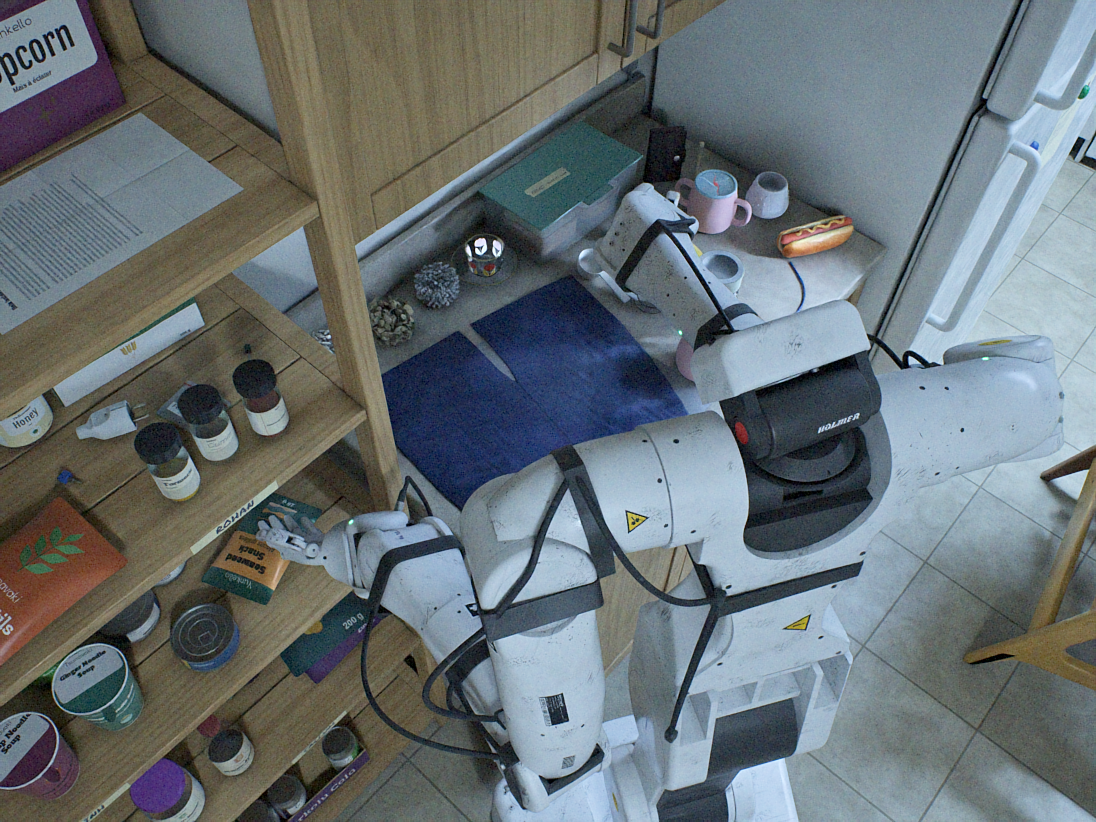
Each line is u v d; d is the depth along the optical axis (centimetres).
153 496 107.5
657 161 181.7
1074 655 224.6
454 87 104.7
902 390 76.6
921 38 149.3
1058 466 249.3
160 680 129.3
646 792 136.5
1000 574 237.4
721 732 103.3
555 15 111.0
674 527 72.5
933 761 209.2
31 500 106.9
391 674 208.8
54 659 96.8
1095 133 327.2
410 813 200.7
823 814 202.1
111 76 94.5
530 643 74.4
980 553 240.9
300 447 112.0
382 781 204.6
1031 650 205.9
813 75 167.3
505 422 149.7
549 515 70.3
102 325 79.3
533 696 77.1
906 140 162.4
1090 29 150.2
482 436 148.0
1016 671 222.0
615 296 167.4
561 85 118.9
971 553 240.8
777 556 80.7
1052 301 295.0
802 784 205.8
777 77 172.9
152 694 128.1
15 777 111.3
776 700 102.3
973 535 244.0
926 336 200.6
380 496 134.2
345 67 90.2
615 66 125.9
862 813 202.3
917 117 158.2
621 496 71.3
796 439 72.0
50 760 112.6
